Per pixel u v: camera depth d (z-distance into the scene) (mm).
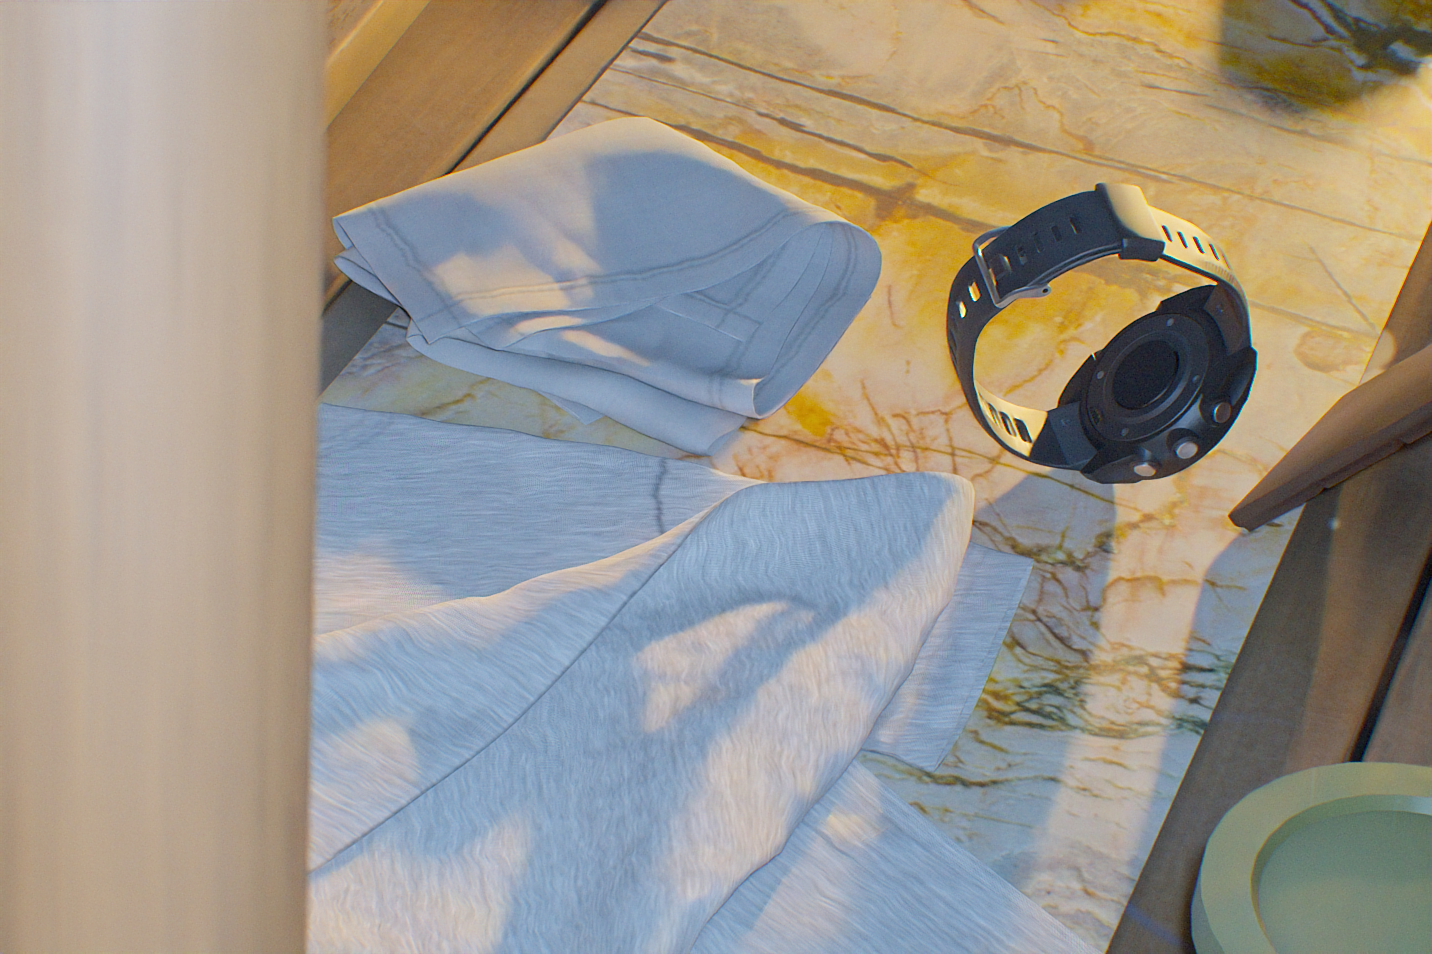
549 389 922
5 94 193
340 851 772
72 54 192
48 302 201
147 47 193
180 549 213
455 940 756
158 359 205
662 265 953
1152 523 911
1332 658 878
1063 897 796
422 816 786
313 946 741
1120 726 845
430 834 782
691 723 795
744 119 1050
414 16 1080
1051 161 1049
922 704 841
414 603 850
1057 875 802
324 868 769
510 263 944
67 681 216
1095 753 837
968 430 936
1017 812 817
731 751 785
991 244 893
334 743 798
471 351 933
